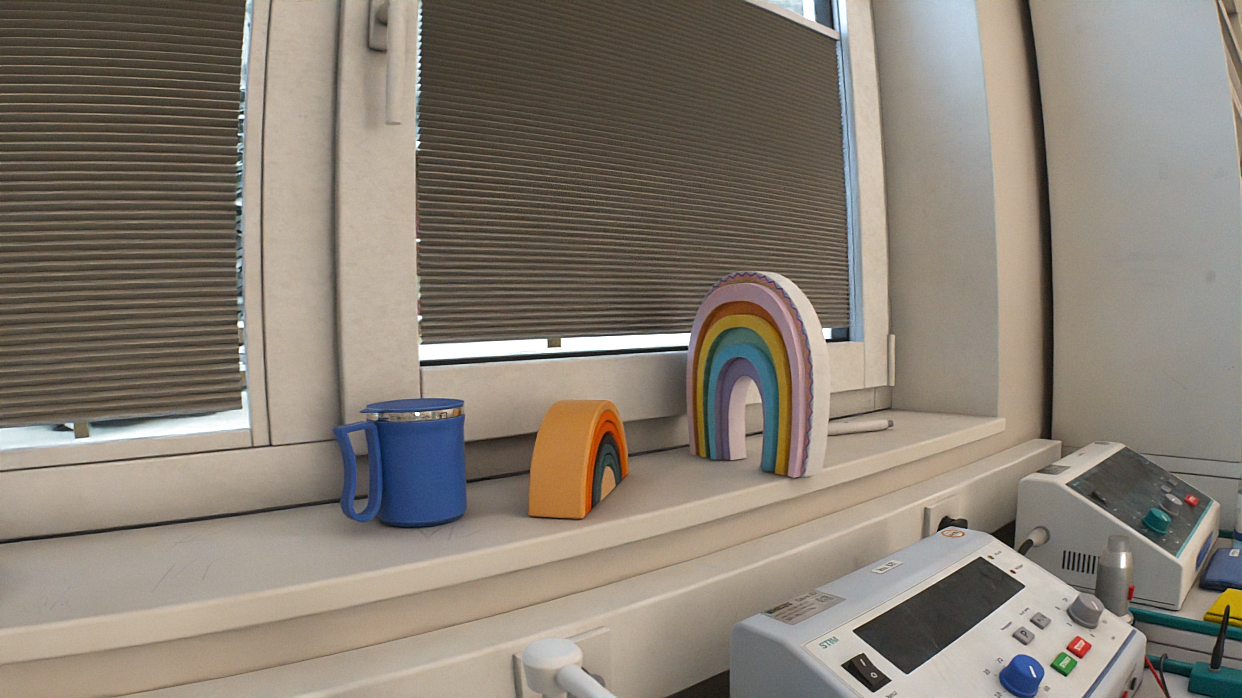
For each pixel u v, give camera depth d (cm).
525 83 77.8
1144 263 104.2
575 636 52.0
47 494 49.8
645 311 89.7
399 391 68.1
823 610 53.6
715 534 68.9
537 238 79.4
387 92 61.2
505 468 78.1
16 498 48.1
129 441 54.8
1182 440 100.3
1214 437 95.7
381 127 65.6
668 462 84.0
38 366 50.2
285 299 62.9
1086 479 86.2
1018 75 115.3
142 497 55.1
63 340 51.6
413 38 66.9
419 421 56.6
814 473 73.2
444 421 57.8
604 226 85.7
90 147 51.8
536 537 55.0
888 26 119.2
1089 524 79.5
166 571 44.3
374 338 66.4
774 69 103.9
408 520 57.1
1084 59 108.2
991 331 109.4
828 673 46.2
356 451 65.6
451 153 72.5
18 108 47.4
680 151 91.8
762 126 101.7
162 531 54.0
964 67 108.3
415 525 57.4
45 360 50.4
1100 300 111.2
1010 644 52.0
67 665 35.1
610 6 84.5
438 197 72.0
